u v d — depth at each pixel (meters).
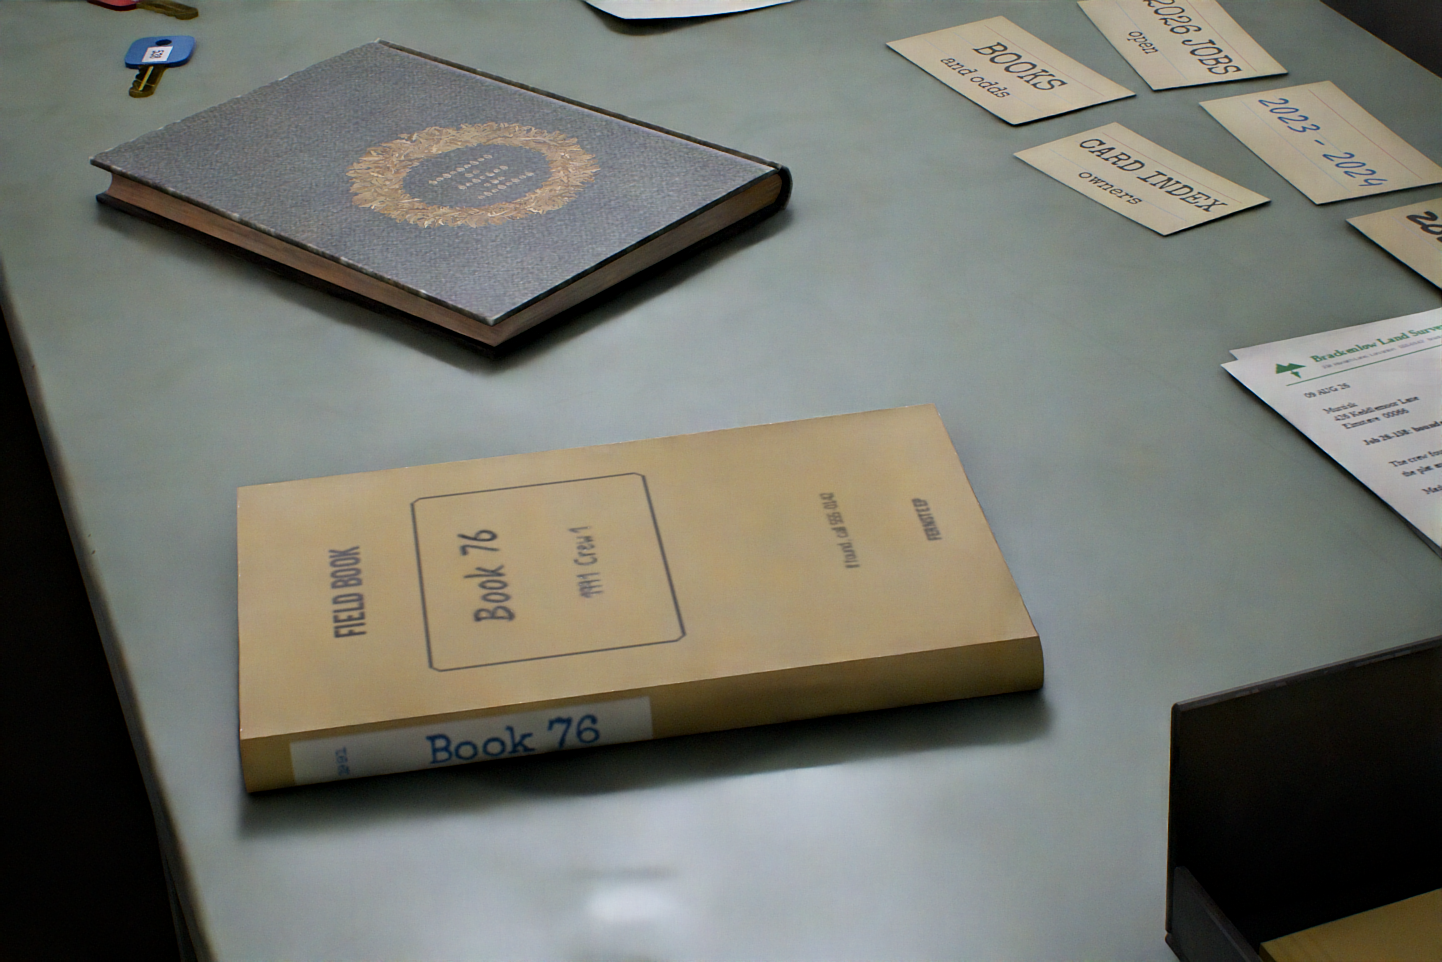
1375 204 0.896
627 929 0.608
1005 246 0.885
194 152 0.942
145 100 1.026
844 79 1.008
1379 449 0.760
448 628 0.686
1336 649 0.685
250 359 0.847
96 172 0.973
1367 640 0.687
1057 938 0.598
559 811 0.646
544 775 0.658
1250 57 1.003
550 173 0.913
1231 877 0.589
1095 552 0.728
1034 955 0.594
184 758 0.672
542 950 0.604
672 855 0.630
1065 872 0.617
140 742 0.686
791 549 0.708
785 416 0.799
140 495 0.780
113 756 1.703
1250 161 0.929
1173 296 0.849
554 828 0.641
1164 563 0.722
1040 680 0.670
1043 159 0.937
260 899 0.624
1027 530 0.739
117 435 0.811
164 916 1.767
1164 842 0.624
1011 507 0.750
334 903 0.622
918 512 0.720
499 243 0.872
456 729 0.654
